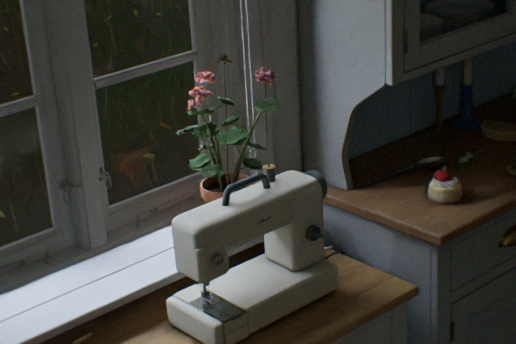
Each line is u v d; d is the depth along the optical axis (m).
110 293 2.211
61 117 2.276
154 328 2.226
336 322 2.204
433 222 2.347
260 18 2.432
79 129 2.276
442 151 2.742
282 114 2.541
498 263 2.508
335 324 2.197
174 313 2.189
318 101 2.522
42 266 2.315
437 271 2.348
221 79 2.540
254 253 2.525
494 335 2.579
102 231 2.388
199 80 2.426
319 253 2.299
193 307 2.160
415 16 2.316
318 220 2.269
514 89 3.096
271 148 2.549
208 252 2.073
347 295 2.308
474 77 3.006
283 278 2.252
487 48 2.529
